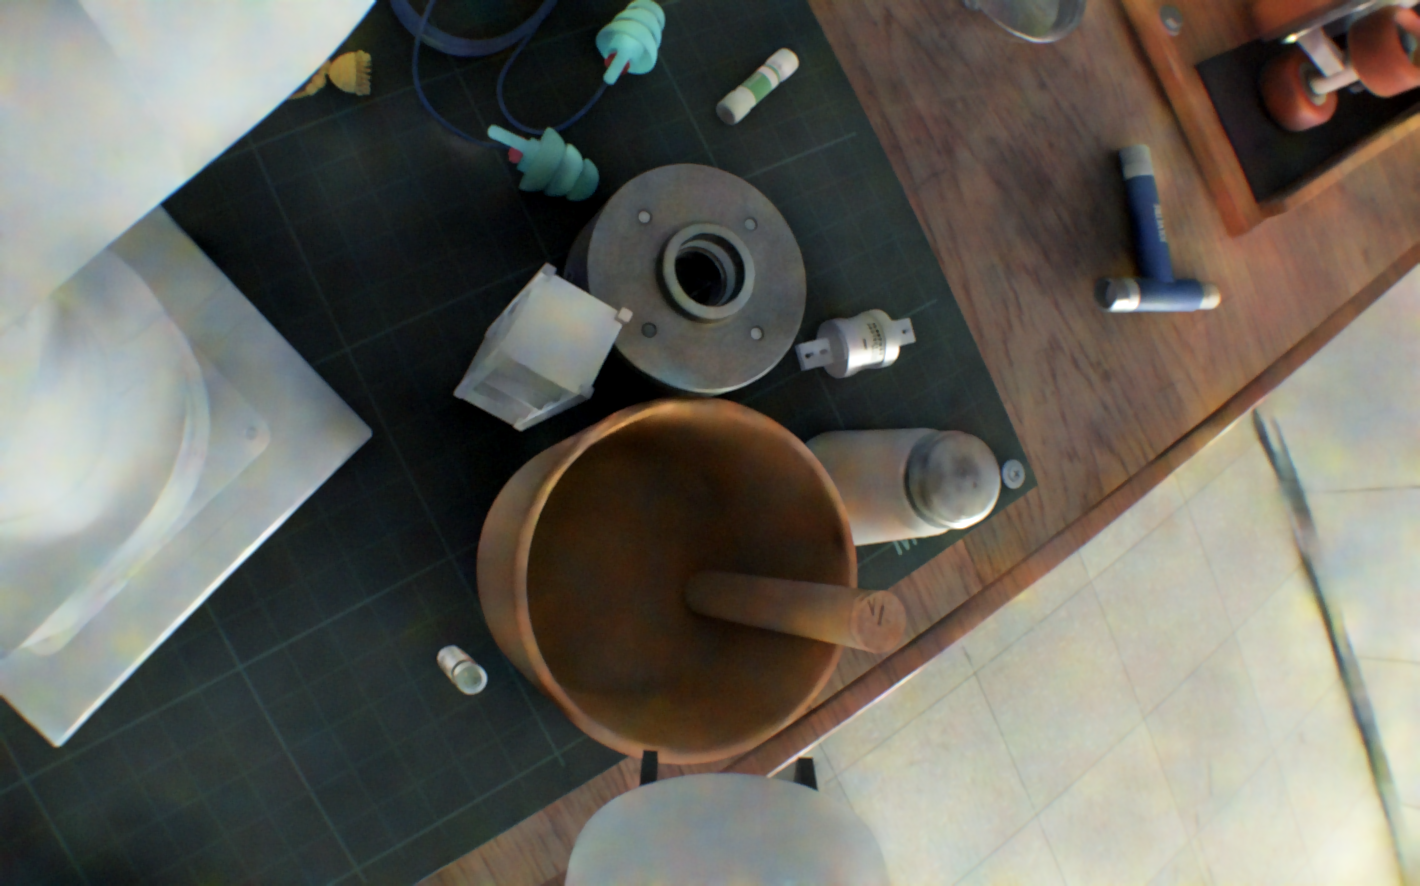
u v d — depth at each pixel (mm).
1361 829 1937
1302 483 1785
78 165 134
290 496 382
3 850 336
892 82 527
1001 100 555
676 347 402
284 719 382
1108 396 560
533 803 415
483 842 405
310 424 388
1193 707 1761
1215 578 1812
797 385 481
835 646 356
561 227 447
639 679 429
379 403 410
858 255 502
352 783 389
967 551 514
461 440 421
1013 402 533
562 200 448
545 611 419
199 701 371
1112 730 1679
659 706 398
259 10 134
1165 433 575
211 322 378
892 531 411
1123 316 571
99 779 353
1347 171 622
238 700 376
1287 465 1873
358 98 419
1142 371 573
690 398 345
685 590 435
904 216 515
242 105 154
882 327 469
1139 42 608
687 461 436
